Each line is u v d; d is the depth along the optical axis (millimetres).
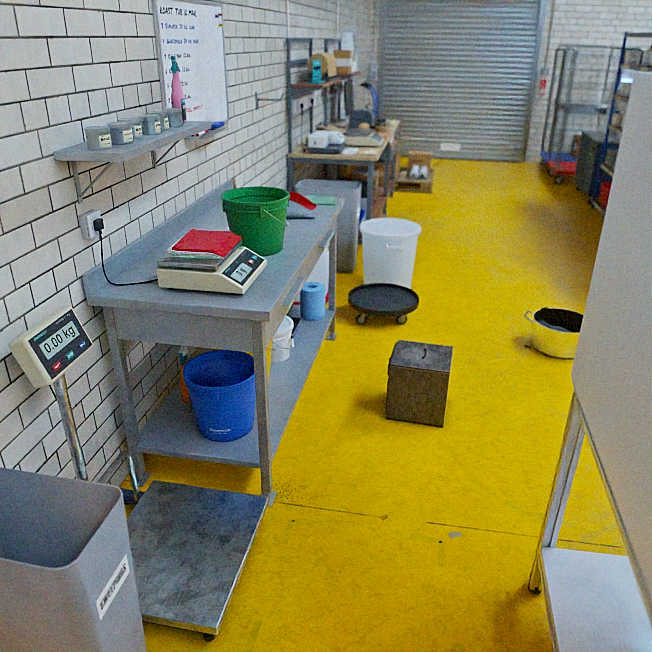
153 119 2133
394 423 2926
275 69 4221
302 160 4720
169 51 2554
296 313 3613
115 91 2185
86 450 2213
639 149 1256
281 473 2583
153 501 2264
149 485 2346
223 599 1867
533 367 3433
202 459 2391
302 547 2205
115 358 2242
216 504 2254
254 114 3846
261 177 4130
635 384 1175
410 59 8878
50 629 1374
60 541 1628
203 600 1862
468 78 8849
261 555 2168
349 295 4055
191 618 1801
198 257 2130
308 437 2819
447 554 2178
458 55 8737
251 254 2314
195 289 2116
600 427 1372
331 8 5984
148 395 2694
